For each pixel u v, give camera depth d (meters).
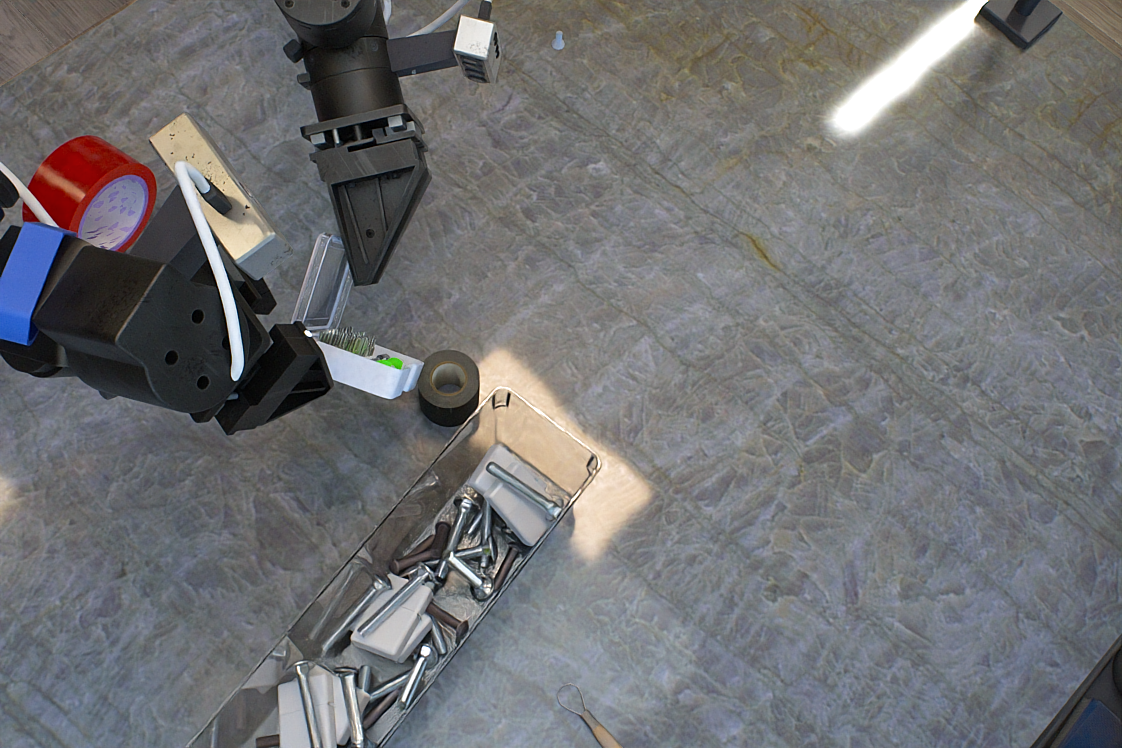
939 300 0.955
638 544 0.854
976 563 0.871
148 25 0.994
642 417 0.894
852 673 0.832
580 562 0.846
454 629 0.783
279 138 0.962
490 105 0.992
